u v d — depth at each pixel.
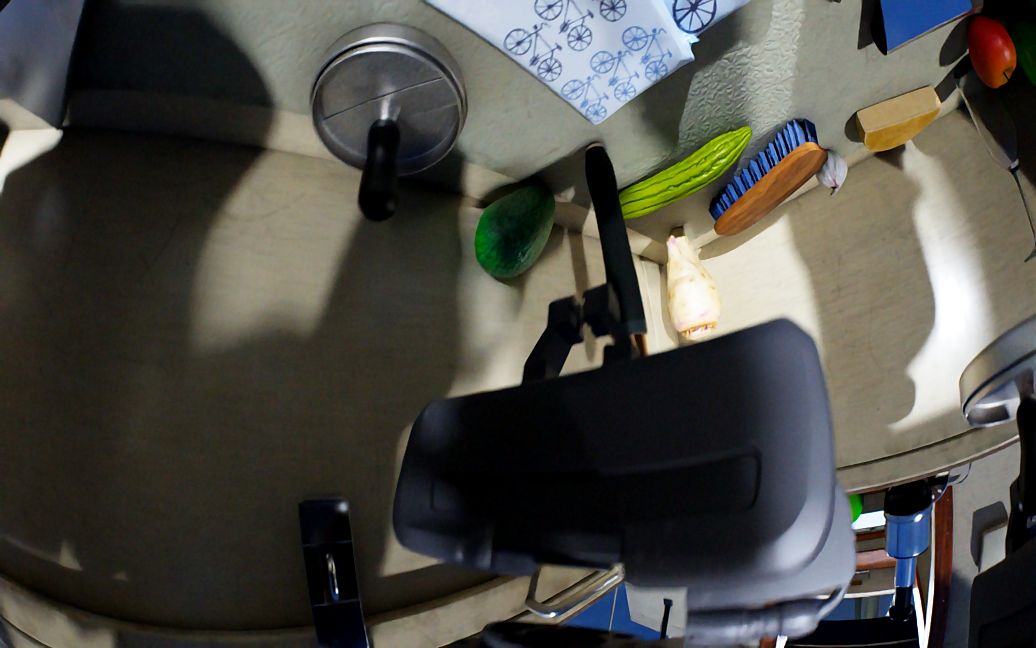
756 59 0.209
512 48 0.191
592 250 0.489
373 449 0.244
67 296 0.097
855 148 0.293
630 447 0.107
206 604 0.127
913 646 0.453
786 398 0.081
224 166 0.209
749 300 0.486
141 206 0.154
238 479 0.173
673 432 0.100
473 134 0.283
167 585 0.111
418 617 0.207
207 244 0.192
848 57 0.179
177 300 0.169
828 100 0.233
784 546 0.062
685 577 0.075
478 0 0.159
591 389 0.128
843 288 0.353
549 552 0.091
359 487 0.228
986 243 0.149
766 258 0.463
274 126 0.219
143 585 0.097
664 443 0.100
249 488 0.176
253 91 0.182
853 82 0.202
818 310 0.386
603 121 0.284
